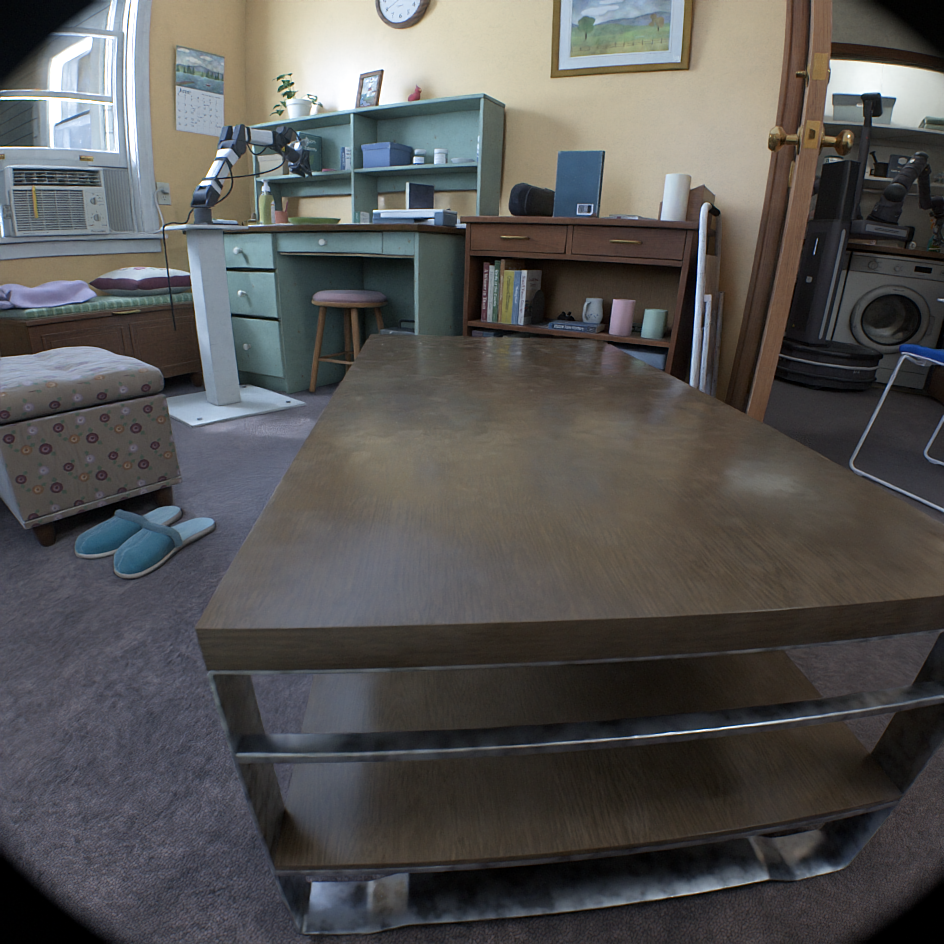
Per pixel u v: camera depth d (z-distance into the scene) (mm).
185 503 1374
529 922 508
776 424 2295
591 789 503
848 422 2392
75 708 729
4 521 1227
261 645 314
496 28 2006
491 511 464
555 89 2002
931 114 3103
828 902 509
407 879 524
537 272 2037
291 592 344
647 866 543
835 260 2772
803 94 1668
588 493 507
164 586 1033
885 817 500
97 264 2299
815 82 915
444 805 482
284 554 386
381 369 992
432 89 2220
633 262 1735
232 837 576
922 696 417
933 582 376
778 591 365
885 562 404
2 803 559
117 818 578
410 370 994
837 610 352
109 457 1174
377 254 1980
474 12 2017
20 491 1042
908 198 3386
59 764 635
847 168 2590
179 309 2293
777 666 671
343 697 603
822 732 567
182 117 2416
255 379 2529
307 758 360
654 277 2045
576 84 1960
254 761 357
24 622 893
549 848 445
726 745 554
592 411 779
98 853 530
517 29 1973
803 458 626
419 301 1951
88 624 908
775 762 531
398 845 442
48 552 1115
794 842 581
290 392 2436
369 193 2442
